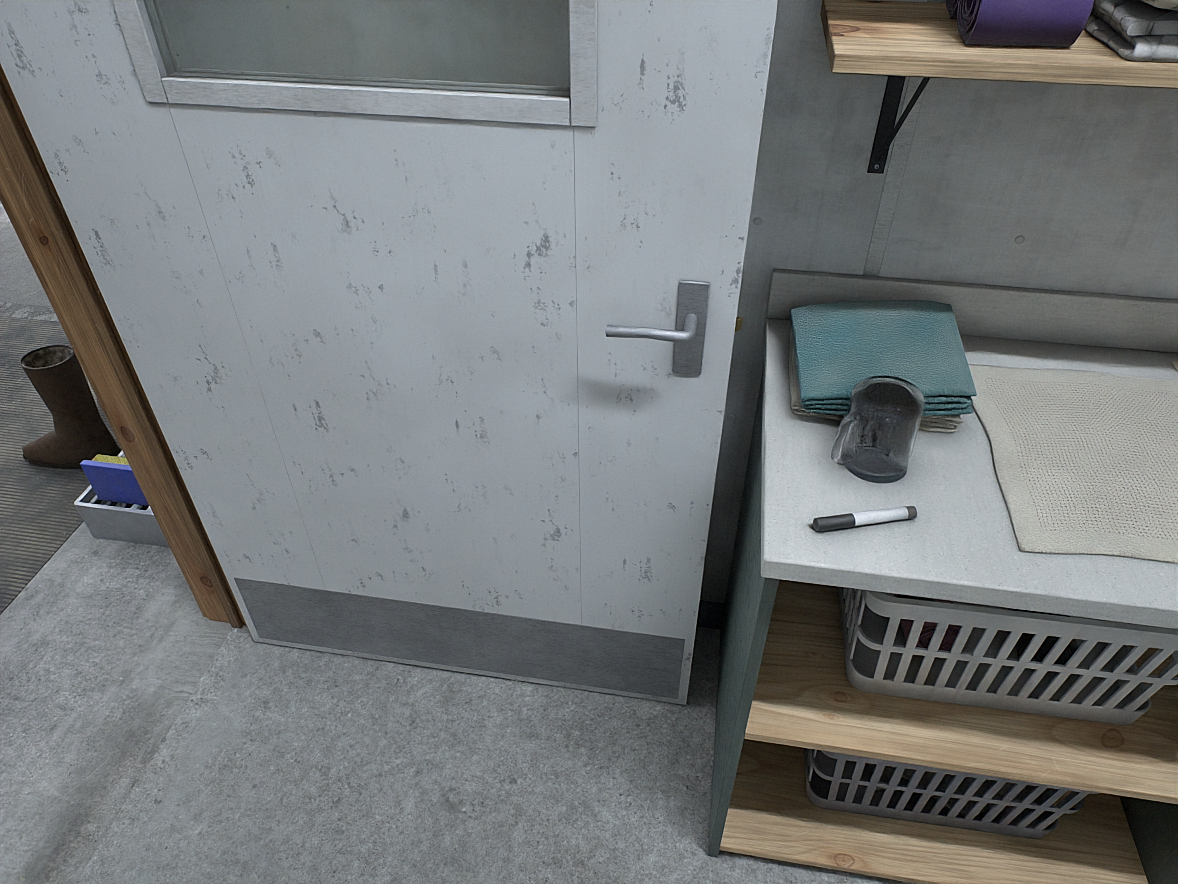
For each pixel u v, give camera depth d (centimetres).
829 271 137.2
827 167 126.3
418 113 107.4
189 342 140.2
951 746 128.6
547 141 107.3
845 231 132.3
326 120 110.6
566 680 186.0
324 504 161.3
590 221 113.5
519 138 107.7
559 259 118.1
